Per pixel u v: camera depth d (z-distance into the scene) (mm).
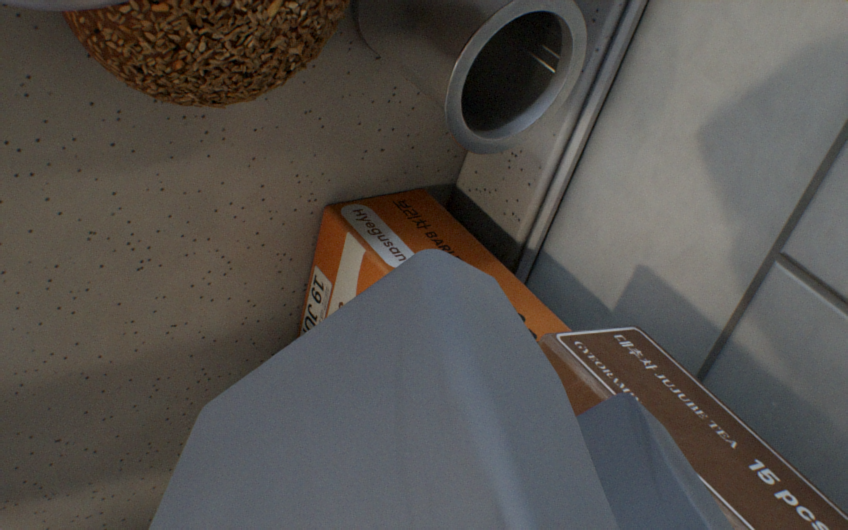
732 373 371
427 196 446
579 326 428
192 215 379
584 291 423
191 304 409
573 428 140
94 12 257
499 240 445
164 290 395
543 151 416
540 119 358
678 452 187
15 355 369
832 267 334
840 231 330
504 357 141
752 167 352
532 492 115
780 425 358
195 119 353
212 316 421
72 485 433
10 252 340
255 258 415
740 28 349
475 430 120
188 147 359
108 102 328
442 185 460
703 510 168
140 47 262
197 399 448
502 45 374
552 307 439
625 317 407
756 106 348
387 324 149
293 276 436
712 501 181
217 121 359
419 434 126
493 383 130
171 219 374
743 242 359
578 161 415
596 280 416
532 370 146
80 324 379
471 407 123
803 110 335
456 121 331
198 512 154
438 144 440
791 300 348
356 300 163
